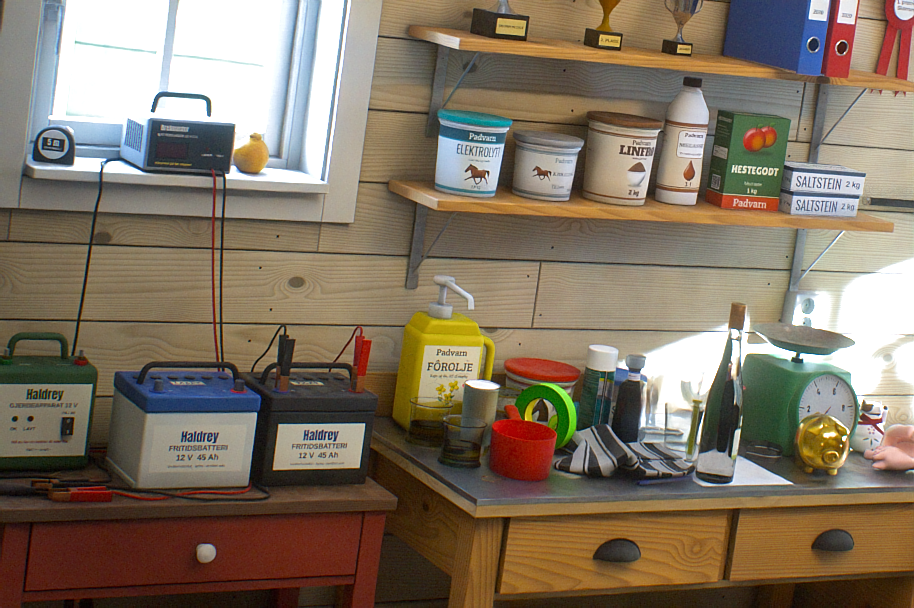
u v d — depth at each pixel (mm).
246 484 3843
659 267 4601
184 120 3944
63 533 3605
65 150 3884
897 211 4921
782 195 4562
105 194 3921
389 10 4177
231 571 3777
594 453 4120
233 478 3828
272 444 3857
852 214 4636
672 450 4333
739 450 4415
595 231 4503
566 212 4200
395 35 4192
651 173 4552
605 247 4522
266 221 4113
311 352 4206
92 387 3789
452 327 4184
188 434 3769
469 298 4089
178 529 3712
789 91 4706
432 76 4248
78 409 3781
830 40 4382
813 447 4274
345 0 4120
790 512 4193
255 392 3903
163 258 4017
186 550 3726
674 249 4614
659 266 4602
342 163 4157
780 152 4534
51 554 3600
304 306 4183
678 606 4771
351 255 4219
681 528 4062
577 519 3936
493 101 4328
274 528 3807
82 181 3895
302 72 4218
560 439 4158
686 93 4430
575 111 4431
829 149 4788
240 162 4087
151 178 3924
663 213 4318
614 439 4164
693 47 4557
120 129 4062
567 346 4512
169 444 3754
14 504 3566
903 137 4893
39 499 3611
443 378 4185
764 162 4520
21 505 3566
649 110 4525
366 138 4195
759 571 4176
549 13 4363
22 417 3731
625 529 3995
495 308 4406
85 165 3915
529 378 4285
